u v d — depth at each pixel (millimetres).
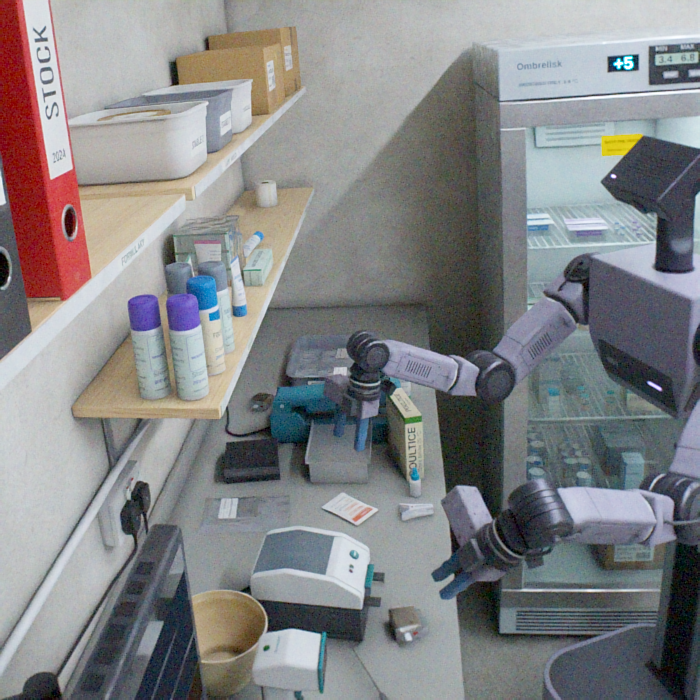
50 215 648
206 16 2302
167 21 1894
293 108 2613
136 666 721
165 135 1137
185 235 1717
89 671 685
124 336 1493
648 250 1545
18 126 633
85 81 1369
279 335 2561
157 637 785
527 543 965
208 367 1284
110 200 1066
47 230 652
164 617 811
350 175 2631
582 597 2160
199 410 1185
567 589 2170
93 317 1350
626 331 1470
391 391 1585
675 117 1780
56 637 1130
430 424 1898
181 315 1174
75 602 1203
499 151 1906
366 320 2601
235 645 1246
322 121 2604
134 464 1425
